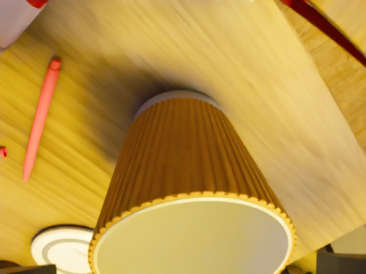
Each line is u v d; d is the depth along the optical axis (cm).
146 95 22.0
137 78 21.2
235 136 18.4
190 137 15.9
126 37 19.5
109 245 16.8
